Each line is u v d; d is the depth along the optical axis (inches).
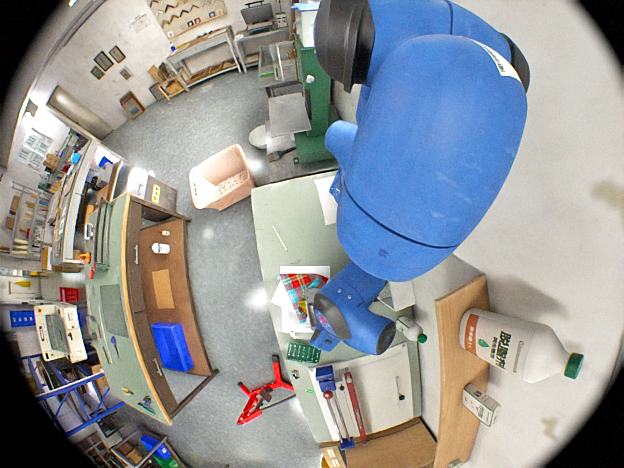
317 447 32.49
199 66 81.93
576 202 2.58
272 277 25.74
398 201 2.92
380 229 3.50
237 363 45.82
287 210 28.60
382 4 2.07
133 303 24.59
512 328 4.70
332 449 14.50
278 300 23.69
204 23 51.96
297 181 29.98
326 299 10.13
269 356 47.34
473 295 9.66
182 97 85.33
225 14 51.94
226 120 74.57
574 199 2.69
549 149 3.70
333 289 10.72
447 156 2.06
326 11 2.61
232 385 42.54
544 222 4.82
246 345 48.22
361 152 3.40
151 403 14.15
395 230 3.25
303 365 21.71
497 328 5.70
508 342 4.45
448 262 15.33
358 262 4.79
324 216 28.28
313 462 28.12
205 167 53.03
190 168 67.19
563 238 3.49
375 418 17.24
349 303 9.89
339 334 9.63
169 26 41.13
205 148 69.98
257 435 34.00
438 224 2.71
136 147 74.65
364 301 10.46
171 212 48.98
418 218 2.83
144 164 69.80
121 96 63.30
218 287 53.82
